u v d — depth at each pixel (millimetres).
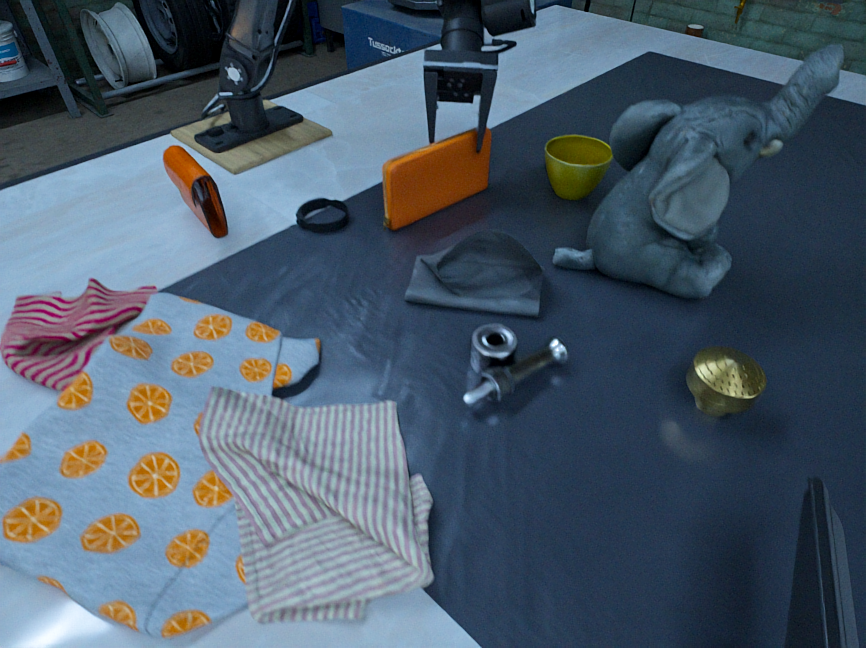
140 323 604
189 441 506
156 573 434
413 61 1313
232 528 468
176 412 514
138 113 3231
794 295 699
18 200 852
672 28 2791
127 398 508
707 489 502
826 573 320
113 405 506
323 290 700
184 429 512
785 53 2515
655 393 582
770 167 943
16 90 2935
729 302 689
